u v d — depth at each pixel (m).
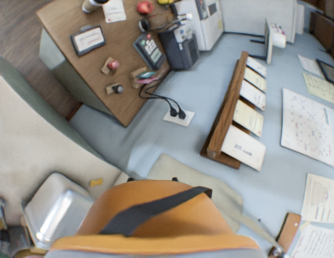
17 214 0.138
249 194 0.293
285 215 0.206
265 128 0.380
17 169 0.157
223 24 0.846
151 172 0.399
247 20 0.689
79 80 0.469
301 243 0.121
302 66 0.443
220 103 0.509
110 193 0.056
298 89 0.394
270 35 0.405
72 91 0.782
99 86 0.416
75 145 0.289
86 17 0.274
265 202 0.259
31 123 0.182
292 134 0.315
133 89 0.548
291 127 0.330
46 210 0.154
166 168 0.395
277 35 0.401
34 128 0.190
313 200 0.174
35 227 0.119
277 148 0.326
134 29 0.438
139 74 0.516
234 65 0.620
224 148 0.346
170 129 0.519
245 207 0.277
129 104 0.555
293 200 0.217
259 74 0.526
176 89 0.647
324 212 0.125
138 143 0.532
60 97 0.845
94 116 0.775
